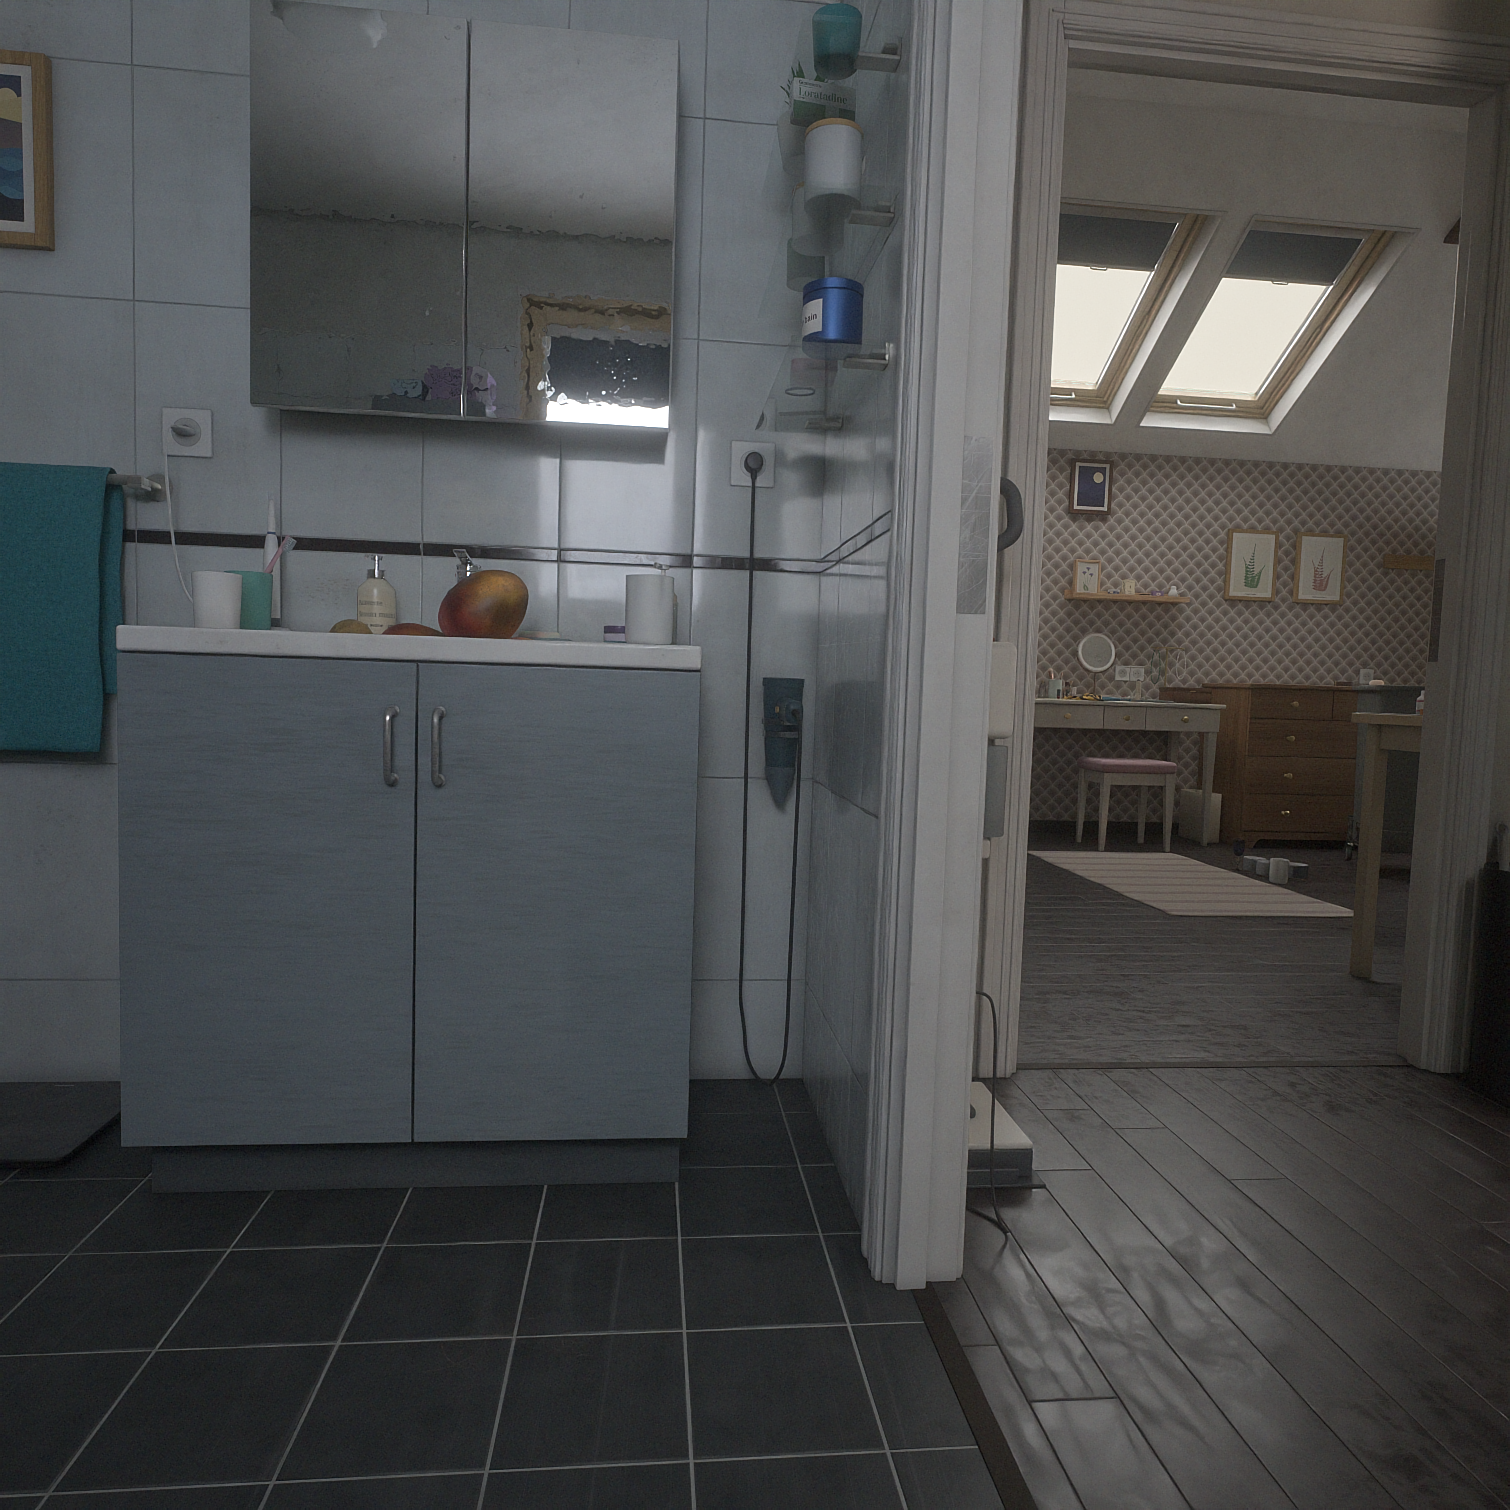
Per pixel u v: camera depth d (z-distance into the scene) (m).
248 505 1.796
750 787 1.927
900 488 1.267
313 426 1.798
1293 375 5.257
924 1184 1.284
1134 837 5.554
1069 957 2.960
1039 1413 1.077
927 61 1.207
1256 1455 1.028
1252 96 3.883
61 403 1.752
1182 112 3.978
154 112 1.736
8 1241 1.335
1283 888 4.149
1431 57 1.963
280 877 1.389
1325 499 5.687
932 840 1.253
